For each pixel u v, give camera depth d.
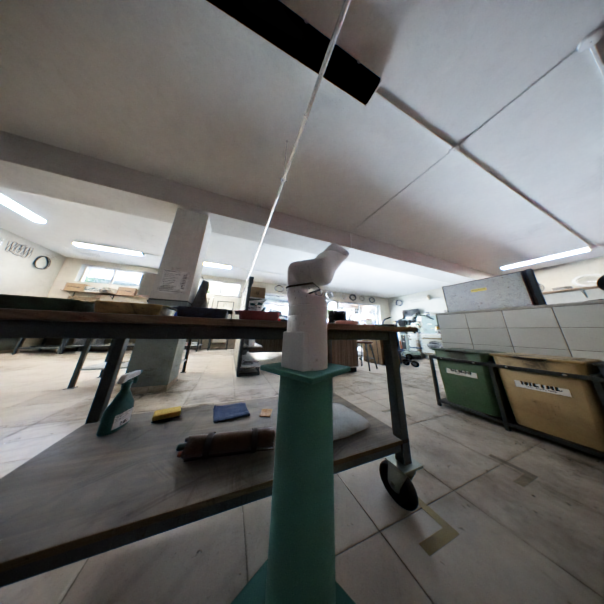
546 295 4.403
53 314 0.324
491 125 1.494
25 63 1.204
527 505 0.619
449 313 1.815
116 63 1.194
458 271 4.319
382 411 1.335
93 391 1.604
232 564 0.444
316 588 0.226
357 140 1.635
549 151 1.691
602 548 0.497
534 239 3.220
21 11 1.004
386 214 2.642
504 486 0.695
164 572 0.427
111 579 0.413
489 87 1.266
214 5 0.953
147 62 1.186
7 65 1.215
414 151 1.721
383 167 1.895
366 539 0.508
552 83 1.238
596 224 2.755
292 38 1.038
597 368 0.978
